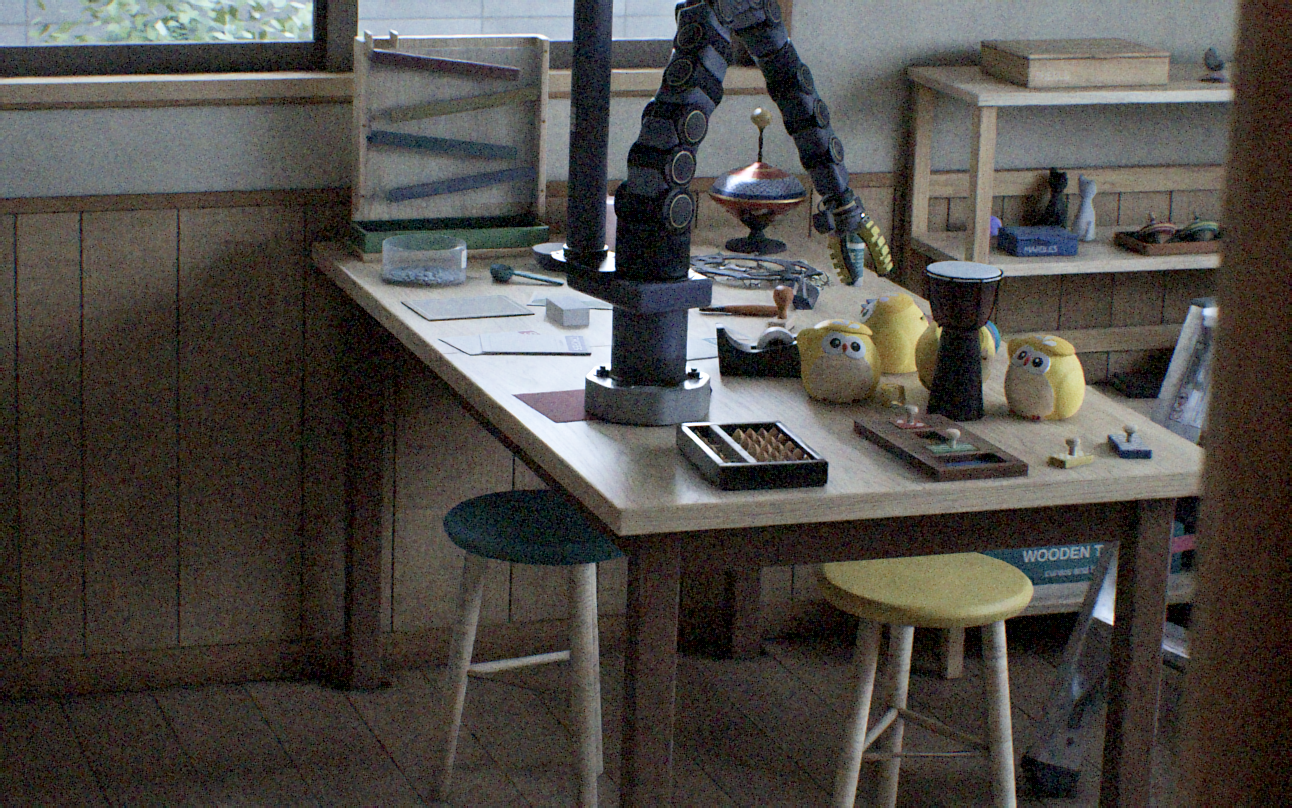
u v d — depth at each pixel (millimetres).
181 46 5114
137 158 5066
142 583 5239
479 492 5398
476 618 4778
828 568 4543
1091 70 5314
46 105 4987
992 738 4532
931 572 4541
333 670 5385
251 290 5178
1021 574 4547
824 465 3880
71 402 5124
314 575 5336
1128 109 5635
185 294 5143
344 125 5166
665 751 3940
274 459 5262
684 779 4973
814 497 3852
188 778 4901
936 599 4420
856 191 5494
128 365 5141
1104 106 5618
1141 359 5765
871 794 4938
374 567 5270
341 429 5289
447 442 5357
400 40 5086
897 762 4735
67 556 5185
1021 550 5483
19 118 4987
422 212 5169
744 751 5102
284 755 5011
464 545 4657
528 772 4979
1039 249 5381
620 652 5552
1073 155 5621
